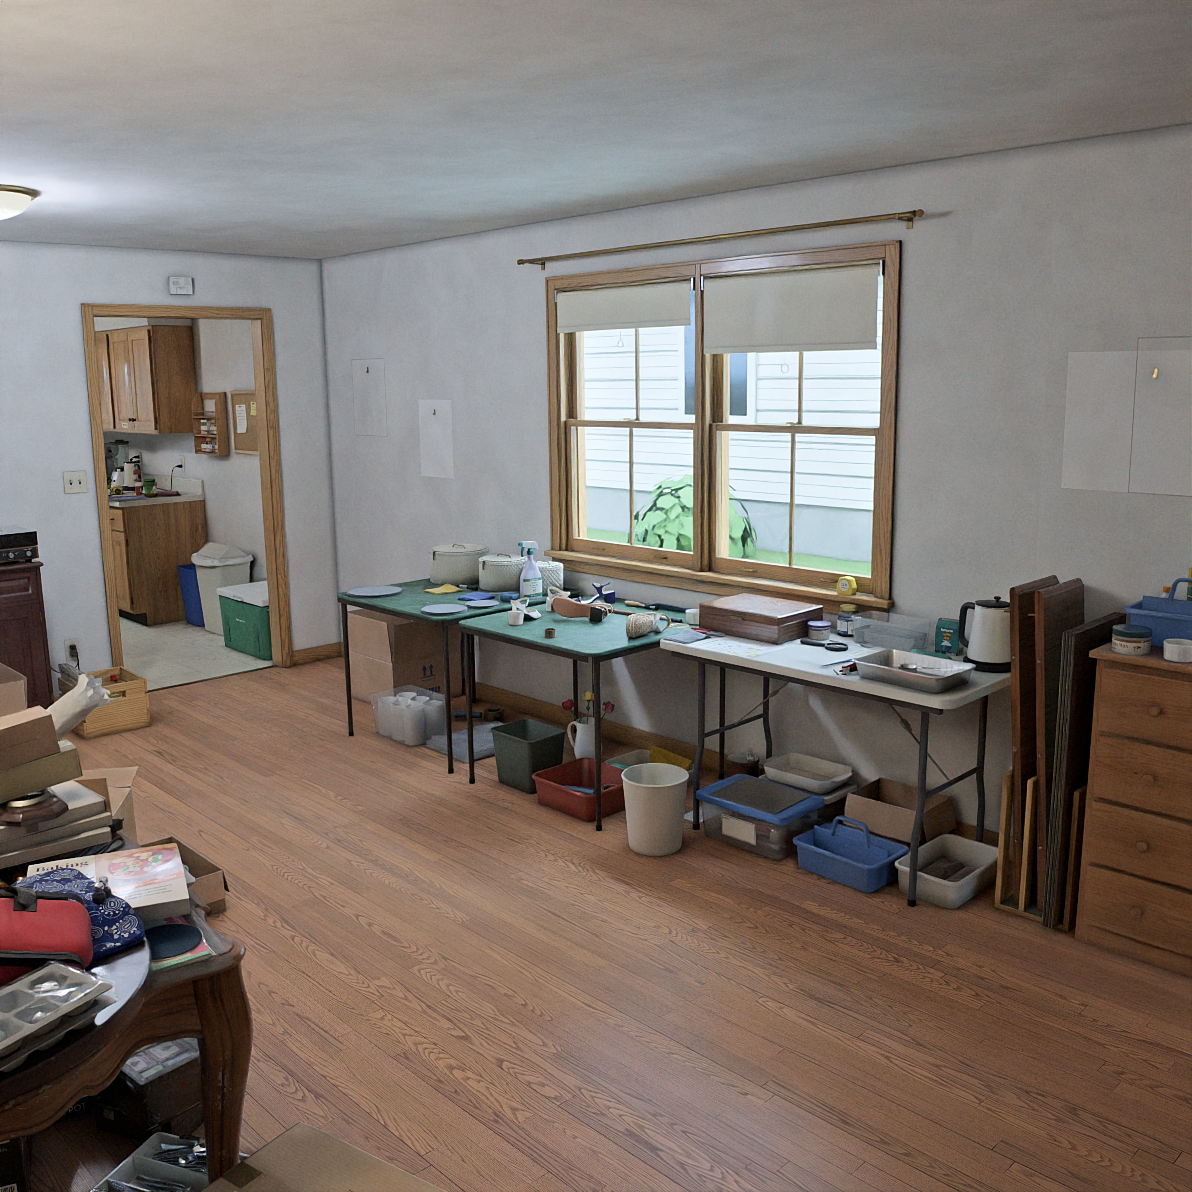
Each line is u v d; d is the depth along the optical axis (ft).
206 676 21.819
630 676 17.240
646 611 16.009
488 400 18.785
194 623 26.409
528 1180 7.889
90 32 7.457
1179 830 10.208
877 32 7.794
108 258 19.077
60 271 18.554
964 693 11.315
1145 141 10.898
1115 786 10.594
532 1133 8.400
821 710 14.734
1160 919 10.440
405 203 15.201
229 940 6.390
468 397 19.159
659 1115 8.593
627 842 13.768
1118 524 11.635
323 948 11.234
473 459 19.292
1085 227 11.446
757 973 10.666
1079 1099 8.649
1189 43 7.968
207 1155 6.519
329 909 12.078
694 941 11.303
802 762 14.869
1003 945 11.087
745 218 14.518
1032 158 11.735
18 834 7.091
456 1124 8.511
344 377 21.862
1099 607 11.900
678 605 16.317
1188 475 11.063
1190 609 10.714
